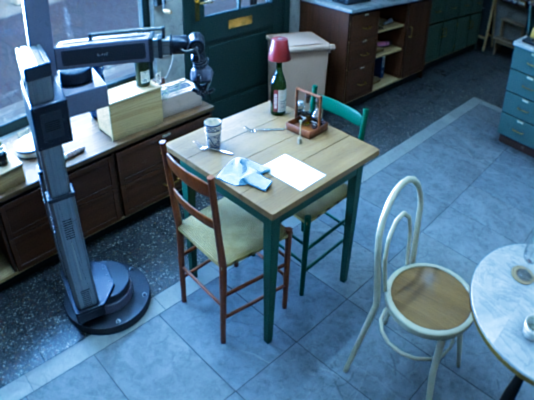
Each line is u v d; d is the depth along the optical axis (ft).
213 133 7.014
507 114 12.617
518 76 11.923
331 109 8.202
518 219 10.216
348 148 7.282
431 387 6.069
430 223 10.080
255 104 14.128
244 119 8.002
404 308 6.053
